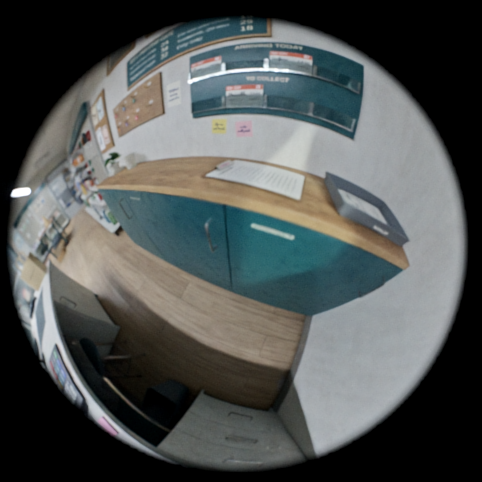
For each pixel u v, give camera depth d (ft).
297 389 1.265
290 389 1.429
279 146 1.385
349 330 1.179
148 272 3.638
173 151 1.939
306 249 1.093
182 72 0.598
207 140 1.629
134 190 1.400
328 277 1.258
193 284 3.489
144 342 2.266
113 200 2.022
